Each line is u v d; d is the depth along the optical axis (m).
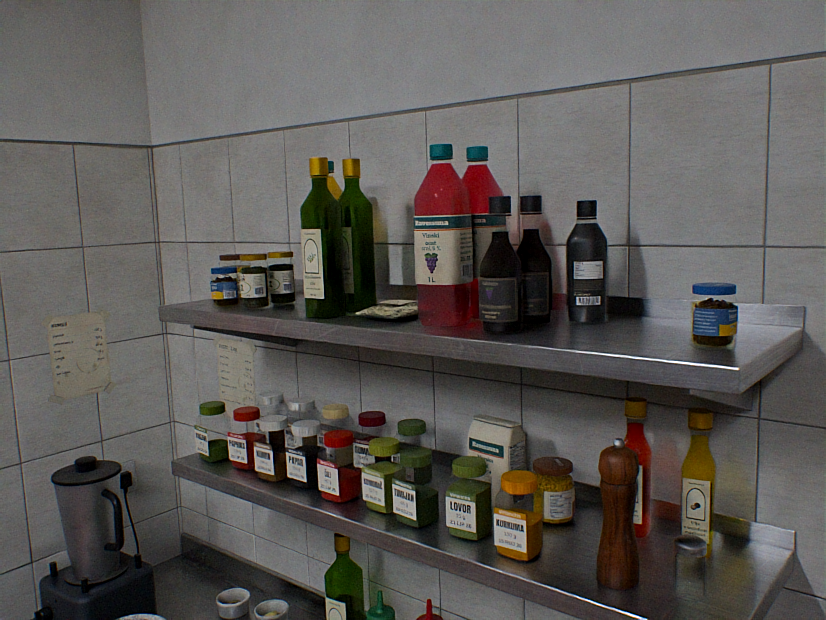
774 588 1.000
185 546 2.116
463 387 1.435
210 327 1.419
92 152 1.870
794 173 1.022
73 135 1.830
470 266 1.125
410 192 1.454
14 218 1.736
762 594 0.967
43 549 1.838
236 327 1.366
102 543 1.669
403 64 1.424
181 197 1.940
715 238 1.101
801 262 1.032
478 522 1.141
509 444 1.227
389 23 1.432
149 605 1.734
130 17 1.925
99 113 1.878
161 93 1.935
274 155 1.690
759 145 1.046
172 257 2.002
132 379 1.995
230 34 1.731
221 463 1.541
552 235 1.270
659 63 1.118
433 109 1.396
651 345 0.944
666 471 1.196
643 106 1.143
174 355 2.058
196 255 1.931
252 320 1.333
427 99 1.399
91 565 1.668
